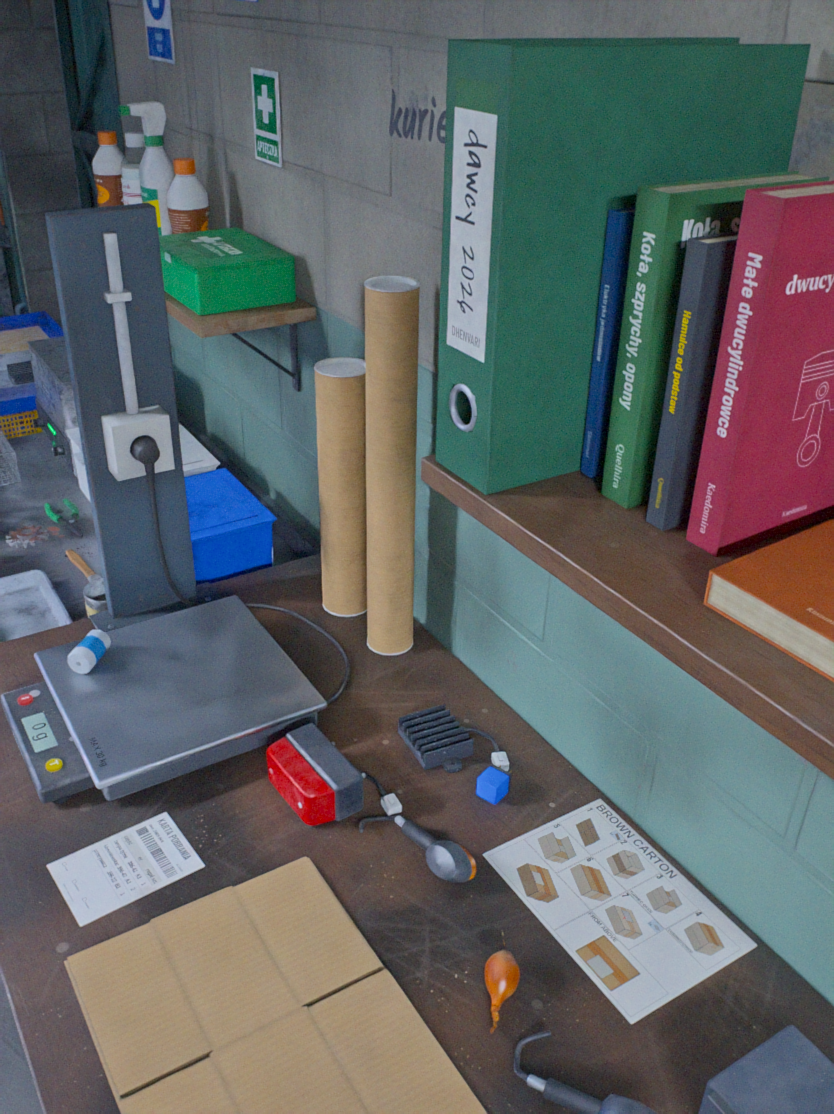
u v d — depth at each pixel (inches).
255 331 74.36
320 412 57.07
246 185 69.04
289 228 64.95
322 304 63.78
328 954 41.21
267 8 59.85
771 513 28.60
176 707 51.89
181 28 71.85
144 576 62.01
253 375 76.92
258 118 64.27
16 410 98.95
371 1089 36.20
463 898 44.24
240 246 65.40
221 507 70.85
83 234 51.15
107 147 79.83
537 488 31.62
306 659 59.30
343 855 46.25
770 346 25.29
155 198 71.33
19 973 40.36
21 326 122.37
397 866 45.75
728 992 40.31
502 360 29.08
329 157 58.00
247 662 55.37
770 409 26.44
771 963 41.54
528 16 40.73
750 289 24.70
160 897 43.90
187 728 50.48
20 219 140.87
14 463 85.69
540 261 28.22
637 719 46.57
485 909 43.74
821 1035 38.68
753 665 23.73
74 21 131.24
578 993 40.18
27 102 134.77
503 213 26.85
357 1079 36.53
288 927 42.34
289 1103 35.67
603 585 26.79
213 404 86.60
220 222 74.87
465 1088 36.31
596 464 32.17
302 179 61.65
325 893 43.95
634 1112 34.21
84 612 68.70
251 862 45.76
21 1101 70.82
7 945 41.51
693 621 25.30
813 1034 38.72
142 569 61.72
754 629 24.90
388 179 53.13
